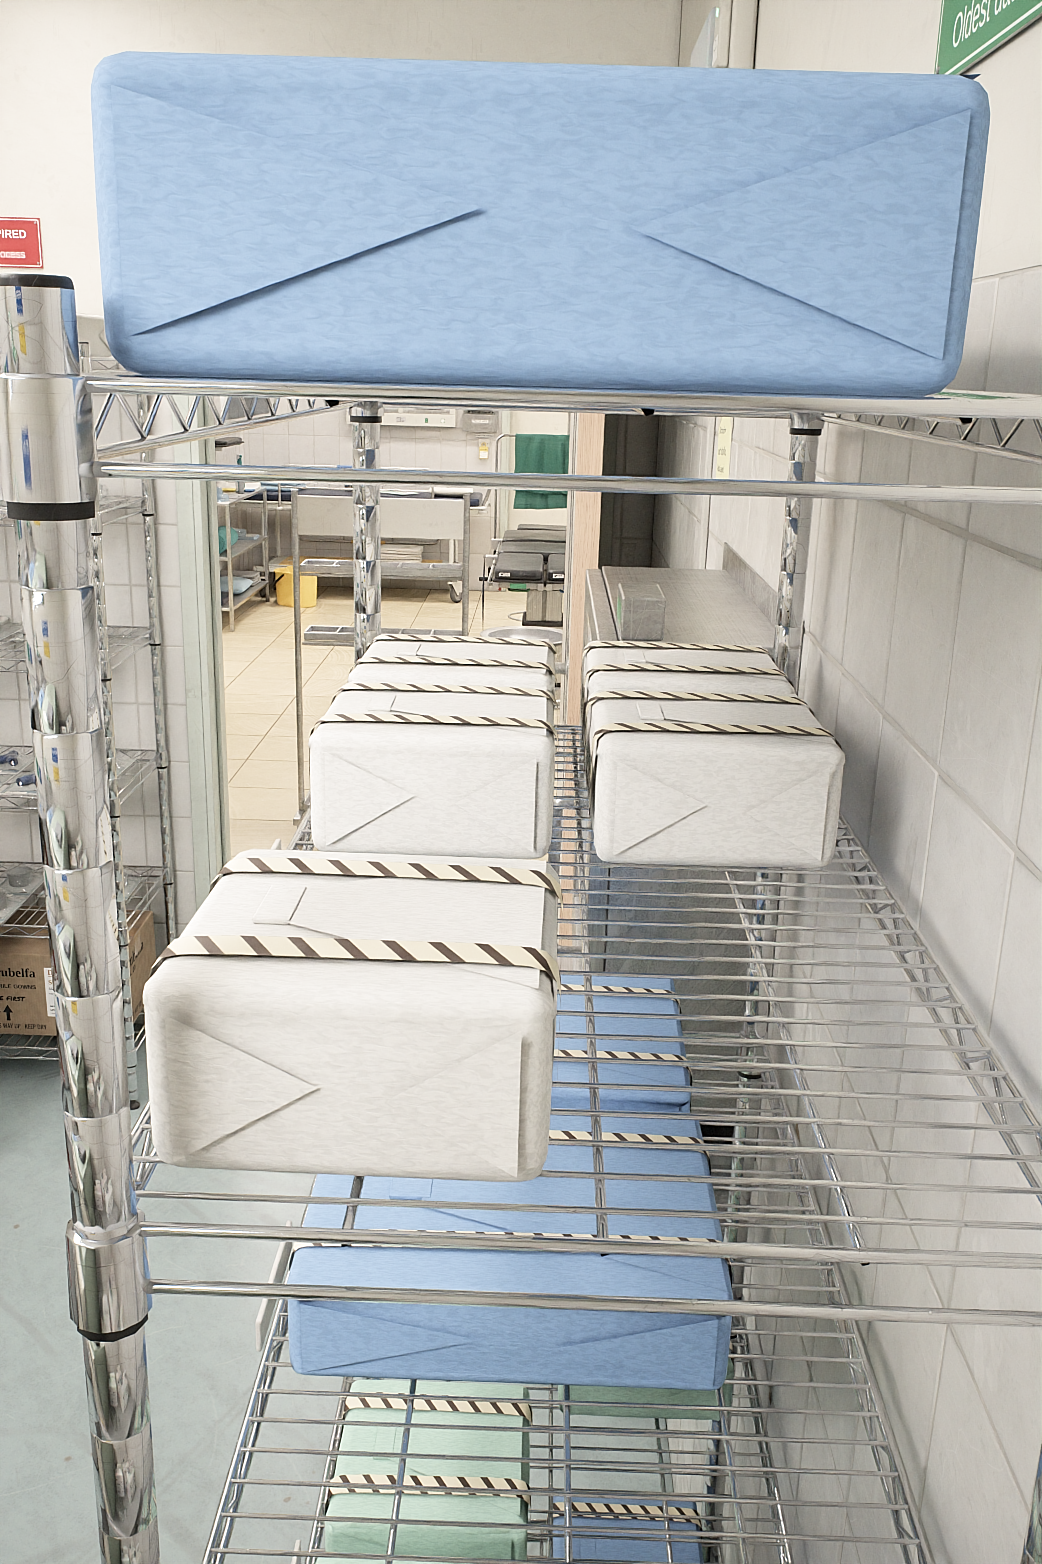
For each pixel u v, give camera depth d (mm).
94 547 2898
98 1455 553
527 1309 873
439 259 439
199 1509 2162
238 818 5412
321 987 536
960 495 439
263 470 442
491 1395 1228
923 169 429
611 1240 529
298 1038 536
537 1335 877
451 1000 532
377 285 442
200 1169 3067
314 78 425
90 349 2964
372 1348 881
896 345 447
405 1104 538
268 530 10912
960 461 850
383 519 4829
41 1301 2626
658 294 442
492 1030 533
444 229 436
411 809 910
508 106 427
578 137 429
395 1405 1210
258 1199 550
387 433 10665
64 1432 2309
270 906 603
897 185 430
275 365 452
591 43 2984
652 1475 2254
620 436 3231
